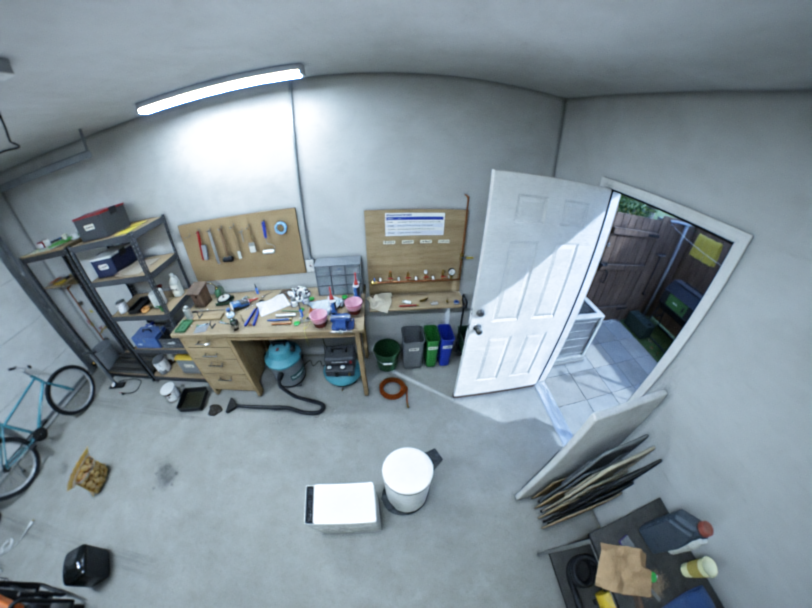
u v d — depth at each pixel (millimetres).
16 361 1298
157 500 1352
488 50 933
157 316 1844
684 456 873
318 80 1428
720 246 1971
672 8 312
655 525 726
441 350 2708
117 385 2162
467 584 1169
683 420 920
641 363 2736
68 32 280
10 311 1273
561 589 962
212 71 908
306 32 724
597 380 2581
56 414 1639
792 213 443
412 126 1713
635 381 2507
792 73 289
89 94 629
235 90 1350
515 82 1447
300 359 2458
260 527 1397
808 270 415
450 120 1705
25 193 1226
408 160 1866
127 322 2344
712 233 798
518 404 2406
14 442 1020
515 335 2059
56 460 1293
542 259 1661
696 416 850
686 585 551
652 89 847
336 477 1813
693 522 583
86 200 1474
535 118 1706
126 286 2076
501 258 1627
